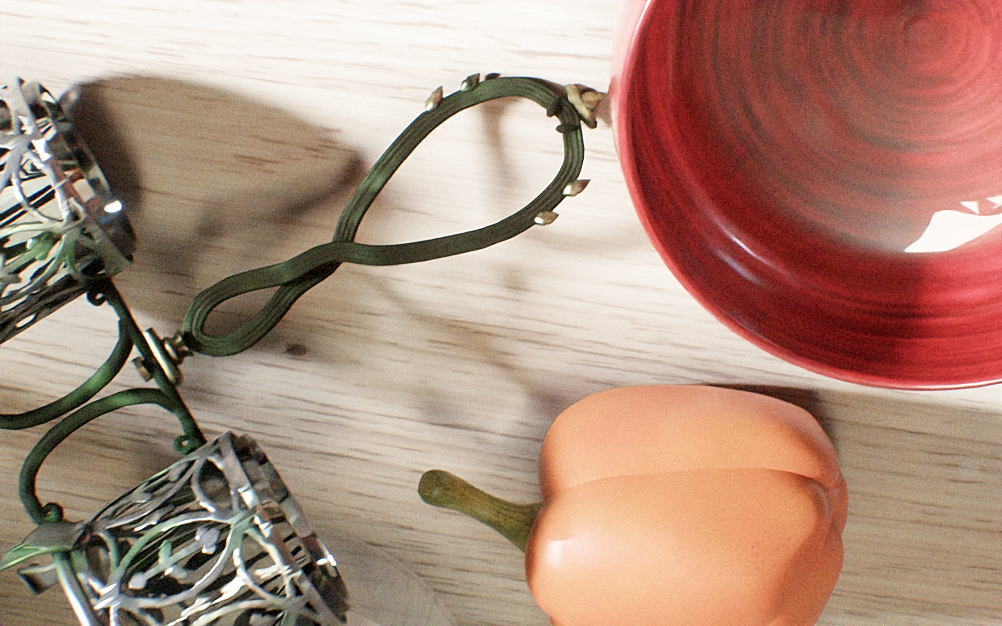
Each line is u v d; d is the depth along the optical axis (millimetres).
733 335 558
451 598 613
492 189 539
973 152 508
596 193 537
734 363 562
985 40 494
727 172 510
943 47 496
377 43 518
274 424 584
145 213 549
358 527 601
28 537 488
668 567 507
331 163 538
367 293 558
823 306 515
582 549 511
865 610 606
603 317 557
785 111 505
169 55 524
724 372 564
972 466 576
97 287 511
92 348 574
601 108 524
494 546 602
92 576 480
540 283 553
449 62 520
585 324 559
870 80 502
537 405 574
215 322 566
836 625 610
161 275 560
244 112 531
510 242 547
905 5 491
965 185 512
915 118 506
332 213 546
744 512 511
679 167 503
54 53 526
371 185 515
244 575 479
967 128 506
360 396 576
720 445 520
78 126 537
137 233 553
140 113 533
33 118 490
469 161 535
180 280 560
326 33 518
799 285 515
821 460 523
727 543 508
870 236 518
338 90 526
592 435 530
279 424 583
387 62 521
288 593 482
